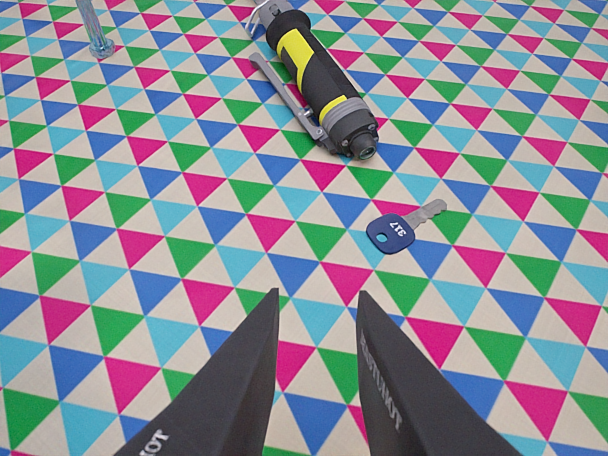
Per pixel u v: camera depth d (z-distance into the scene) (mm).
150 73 317
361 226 242
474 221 243
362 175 262
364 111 256
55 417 189
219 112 293
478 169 264
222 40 338
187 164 268
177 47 334
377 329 79
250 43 336
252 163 268
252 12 329
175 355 204
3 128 287
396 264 229
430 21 350
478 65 319
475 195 253
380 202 251
